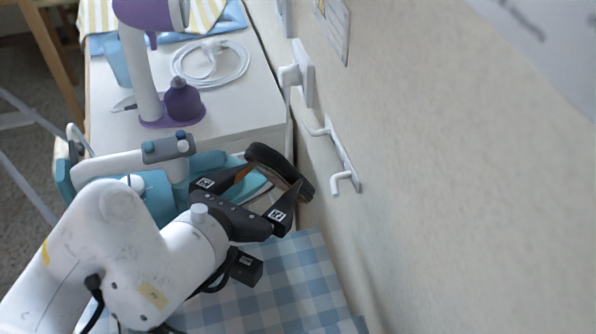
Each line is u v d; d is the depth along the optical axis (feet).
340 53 1.966
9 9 8.416
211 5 4.074
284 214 2.047
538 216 0.991
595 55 0.755
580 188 0.861
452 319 1.507
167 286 1.551
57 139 7.185
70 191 2.161
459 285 1.409
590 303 0.900
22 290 1.583
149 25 2.561
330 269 2.286
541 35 0.858
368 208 2.094
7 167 4.993
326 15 2.036
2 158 4.942
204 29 3.830
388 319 2.168
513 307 1.156
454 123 1.235
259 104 3.250
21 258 5.819
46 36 6.022
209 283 1.806
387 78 1.586
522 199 1.031
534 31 0.872
